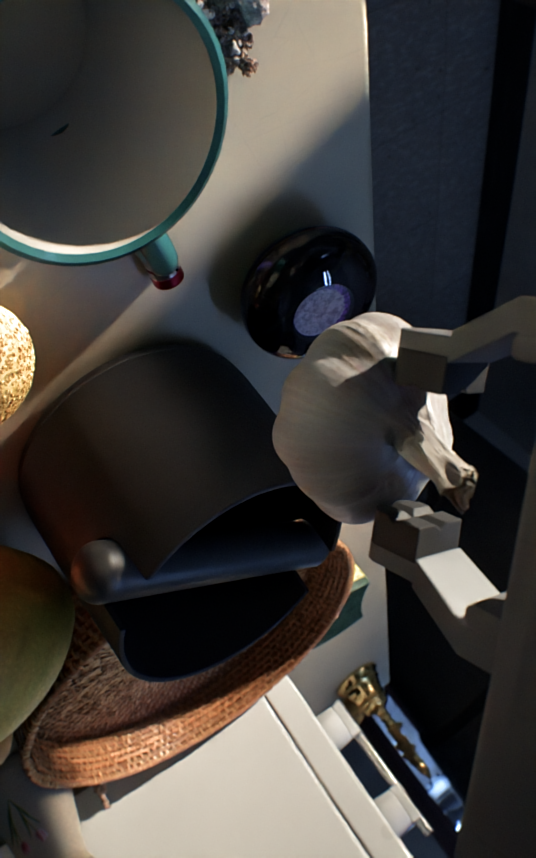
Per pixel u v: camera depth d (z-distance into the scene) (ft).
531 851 0.479
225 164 1.083
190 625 1.326
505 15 5.199
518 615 0.480
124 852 2.132
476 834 0.514
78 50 0.837
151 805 2.203
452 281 7.181
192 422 1.093
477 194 6.484
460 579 0.586
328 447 0.606
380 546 0.612
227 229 1.166
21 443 1.214
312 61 1.053
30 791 1.843
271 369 1.474
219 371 1.223
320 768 2.204
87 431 1.108
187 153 0.708
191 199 0.703
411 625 4.925
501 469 5.005
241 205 1.151
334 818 2.113
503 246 6.693
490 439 8.527
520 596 0.478
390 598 5.048
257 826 2.129
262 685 2.273
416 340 0.569
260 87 1.032
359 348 0.615
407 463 0.626
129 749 2.099
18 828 1.799
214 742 2.290
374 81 4.974
